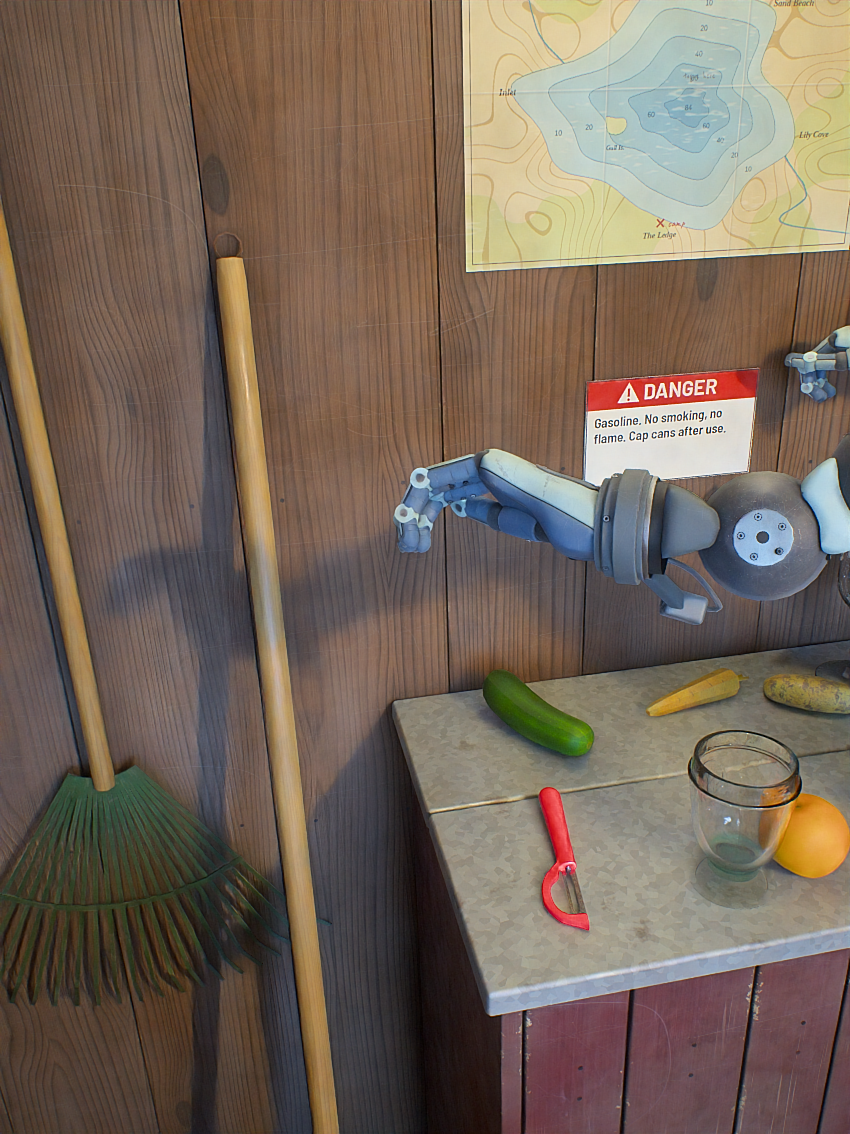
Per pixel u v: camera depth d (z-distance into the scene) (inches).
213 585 41.13
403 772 46.86
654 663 47.25
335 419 39.34
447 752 40.96
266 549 36.51
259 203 35.59
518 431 41.11
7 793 43.09
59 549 37.69
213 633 42.01
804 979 33.37
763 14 36.38
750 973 32.71
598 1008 31.91
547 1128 33.80
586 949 30.80
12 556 38.94
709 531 20.10
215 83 33.79
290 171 35.37
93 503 38.74
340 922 49.78
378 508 41.23
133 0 32.36
